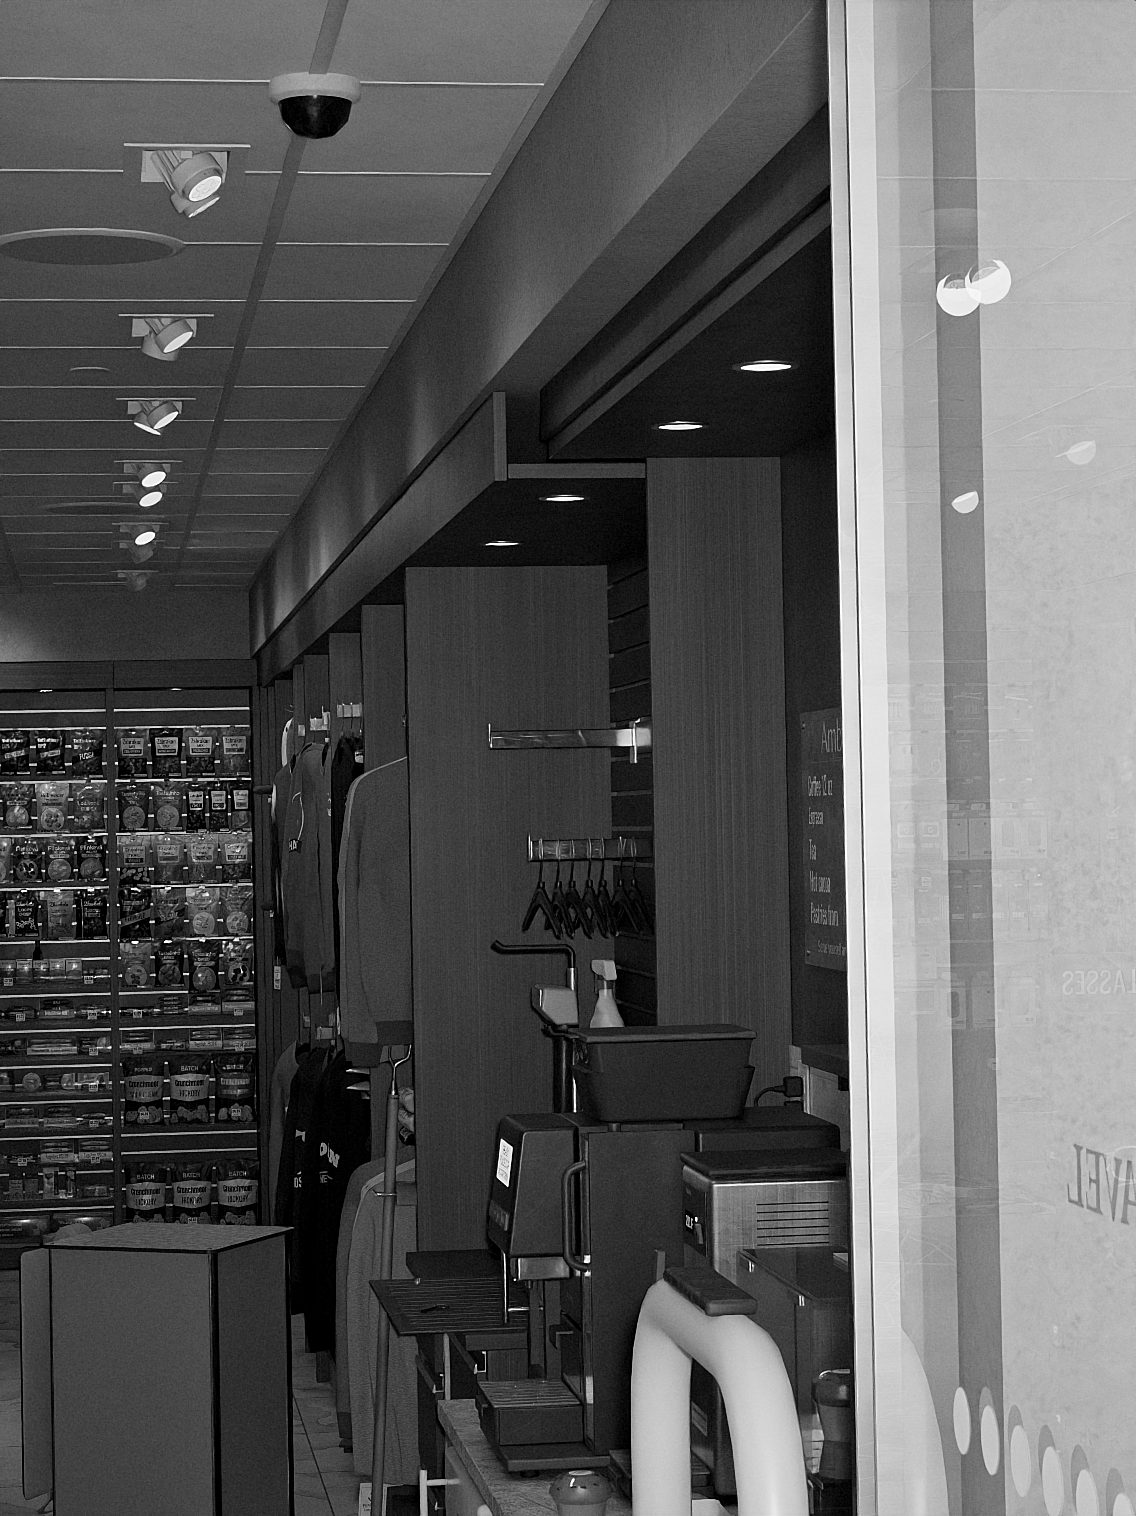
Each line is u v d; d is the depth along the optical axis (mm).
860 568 1724
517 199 4918
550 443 5382
